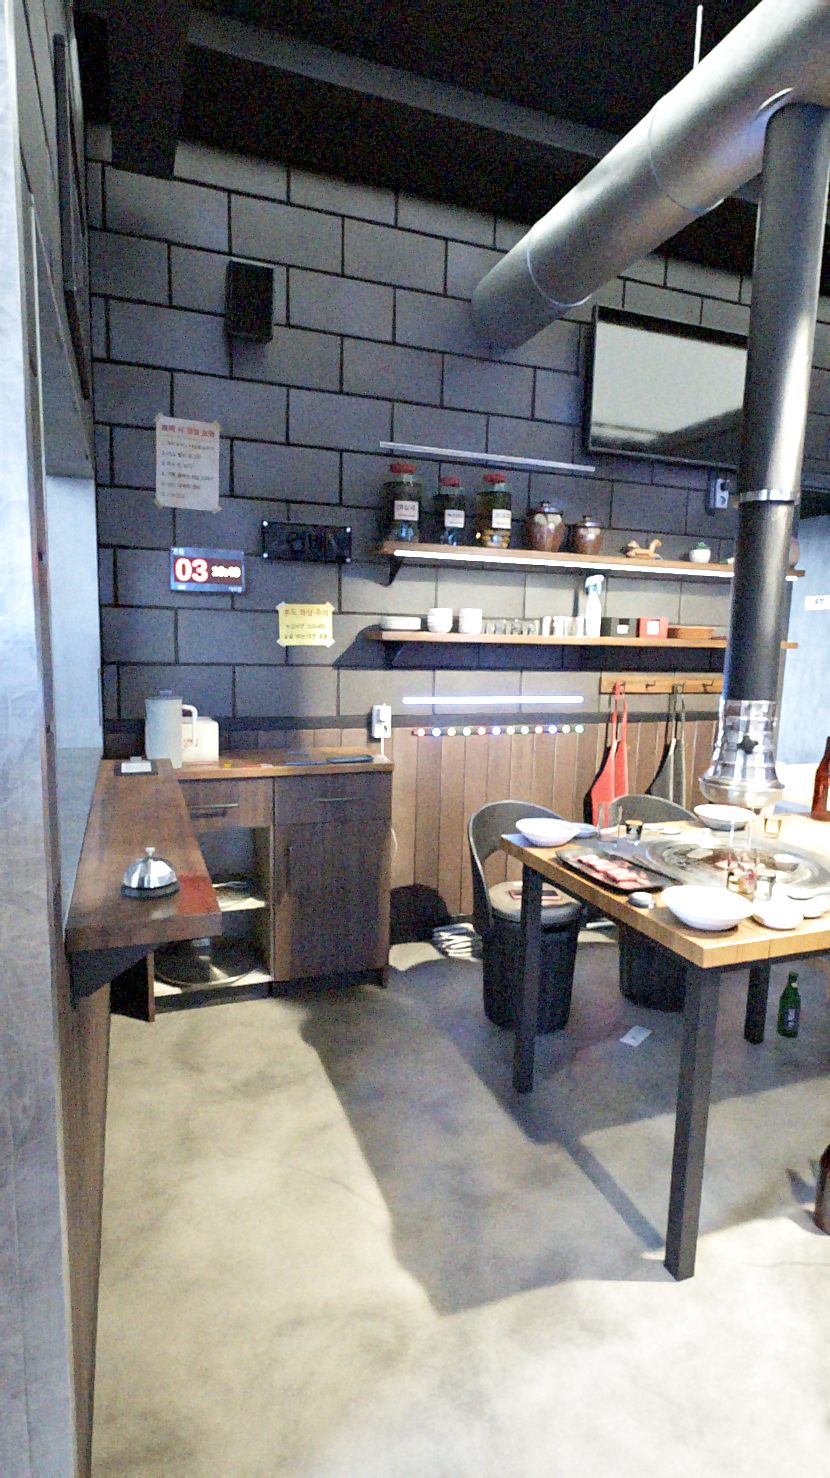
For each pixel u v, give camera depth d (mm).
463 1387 1294
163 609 2651
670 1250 1533
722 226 2924
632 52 2072
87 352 1853
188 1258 1547
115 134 2160
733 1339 1395
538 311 2606
